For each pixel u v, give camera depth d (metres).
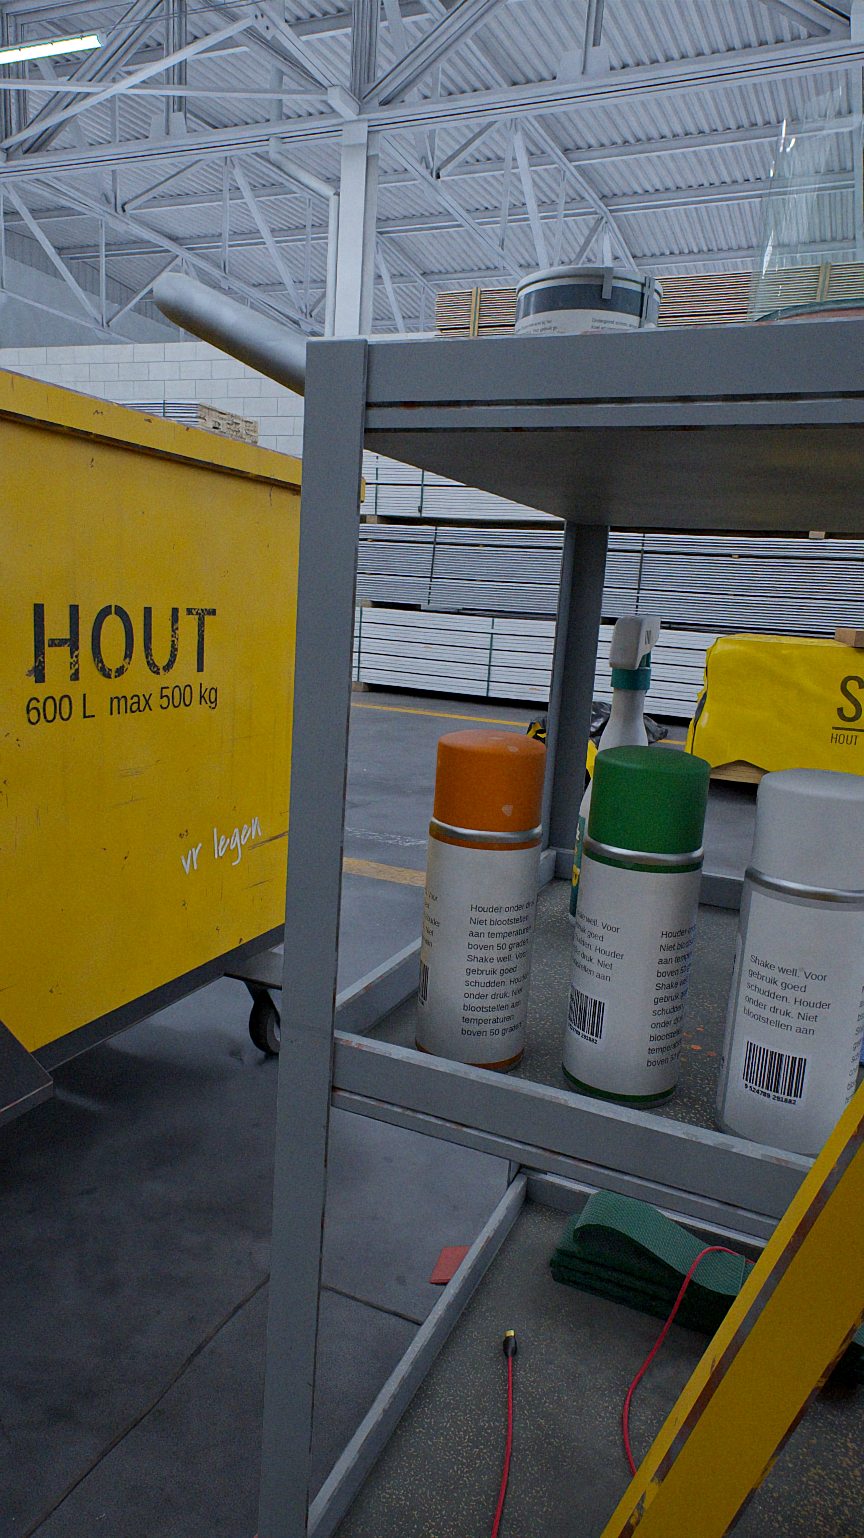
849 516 0.724
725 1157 0.461
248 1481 0.873
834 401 0.397
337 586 0.495
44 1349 1.003
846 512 0.698
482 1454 0.749
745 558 6.476
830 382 0.396
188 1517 0.838
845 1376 0.840
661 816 0.513
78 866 1.083
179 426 1.105
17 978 1.025
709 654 4.118
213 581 1.235
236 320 0.522
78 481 1.009
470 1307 0.898
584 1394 0.810
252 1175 1.310
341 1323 1.061
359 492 0.483
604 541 0.937
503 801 0.538
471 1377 0.819
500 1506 0.704
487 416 0.455
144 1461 0.886
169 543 1.149
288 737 1.448
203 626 1.227
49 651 1.003
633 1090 0.540
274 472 1.285
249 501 1.282
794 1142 0.495
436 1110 0.521
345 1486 0.693
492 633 7.162
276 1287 0.579
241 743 1.339
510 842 0.543
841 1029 0.485
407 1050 0.532
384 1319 1.070
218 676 1.271
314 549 0.497
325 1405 0.956
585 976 0.544
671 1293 0.892
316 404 0.485
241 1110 1.468
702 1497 0.351
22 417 0.910
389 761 4.590
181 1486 0.865
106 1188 1.265
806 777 0.482
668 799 0.512
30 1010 1.048
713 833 3.533
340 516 0.489
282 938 1.720
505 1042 0.569
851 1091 0.501
